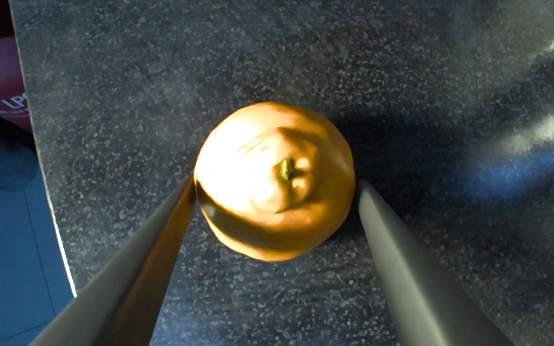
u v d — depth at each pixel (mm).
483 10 231
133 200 177
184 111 192
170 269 105
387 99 205
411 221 188
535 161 205
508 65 221
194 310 167
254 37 207
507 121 210
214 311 168
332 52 209
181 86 195
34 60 192
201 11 209
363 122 200
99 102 189
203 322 166
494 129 207
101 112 187
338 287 176
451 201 193
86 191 176
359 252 181
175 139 187
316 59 207
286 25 211
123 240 172
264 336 167
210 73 199
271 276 174
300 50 208
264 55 205
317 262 178
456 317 70
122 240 172
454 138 203
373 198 124
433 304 75
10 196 960
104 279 79
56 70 191
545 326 179
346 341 169
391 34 217
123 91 192
